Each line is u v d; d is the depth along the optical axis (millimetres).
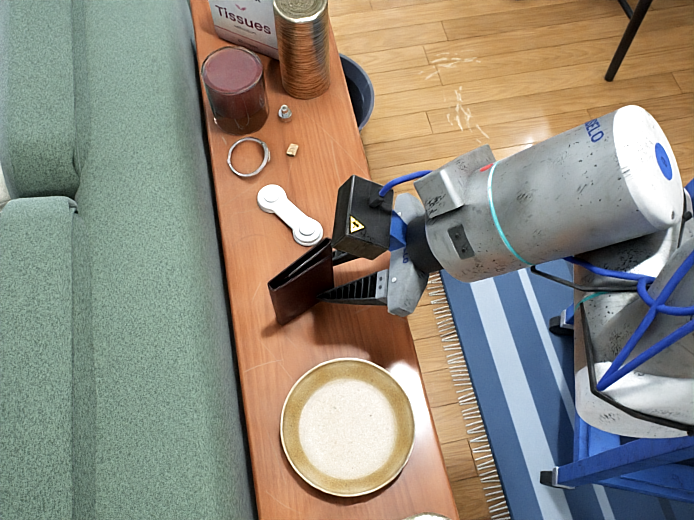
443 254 547
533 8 1946
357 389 701
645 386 436
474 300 1520
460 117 1763
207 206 810
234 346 856
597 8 1949
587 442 1179
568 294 1529
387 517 649
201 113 957
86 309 673
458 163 535
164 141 775
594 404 465
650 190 429
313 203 808
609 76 1808
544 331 1488
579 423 1195
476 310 1509
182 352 660
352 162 836
